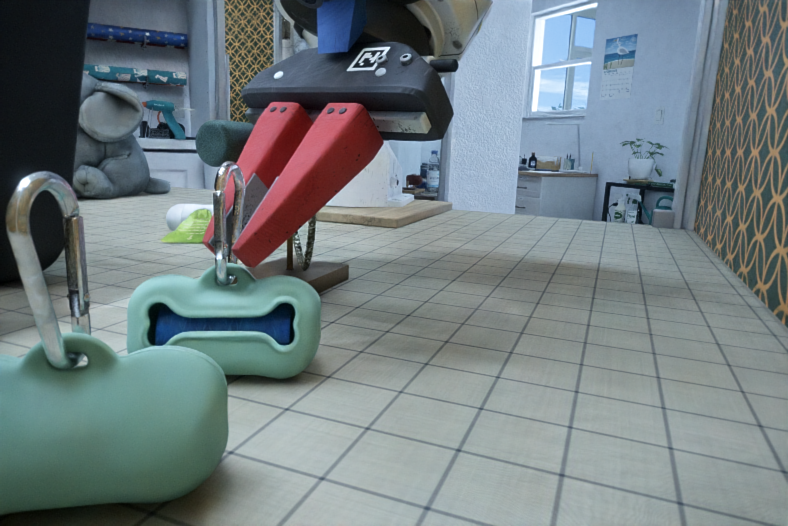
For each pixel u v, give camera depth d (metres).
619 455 0.216
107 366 0.170
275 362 0.260
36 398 0.163
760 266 0.473
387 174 0.895
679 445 0.225
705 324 0.388
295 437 0.220
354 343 0.325
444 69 0.293
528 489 0.192
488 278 0.499
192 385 0.172
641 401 0.263
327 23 0.305
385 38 0.304
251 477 0.193
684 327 0.379
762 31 0.568
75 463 0.158
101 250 0.554
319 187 0.275
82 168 0.943
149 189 1.083
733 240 0.586
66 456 0.158
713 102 0.827
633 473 0.204
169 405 0.168
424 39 0.323
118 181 0.987
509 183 2.158
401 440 0.220
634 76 3.926
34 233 0.403
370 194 0.885
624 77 3.995
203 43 1.860
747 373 0.303
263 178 0.294
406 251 0.610
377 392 0.262
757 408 0.261
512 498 0.187
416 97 0.265
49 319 0.156
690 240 0.769
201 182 1.840
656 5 3.739
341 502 0.181
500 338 0.343
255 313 0.262
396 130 0.283
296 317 0.264
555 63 4.713
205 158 0.350
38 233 0.406
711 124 0.822
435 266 0.540
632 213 3.631
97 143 0.969
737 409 0.259
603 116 4.189
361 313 0.382
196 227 0.627
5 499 0.155
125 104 0.991
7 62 0.360
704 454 0.219
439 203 0.989
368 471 0.199
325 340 0.328
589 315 0.398
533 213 4.135
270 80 0.327
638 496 0.190
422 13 0.315
